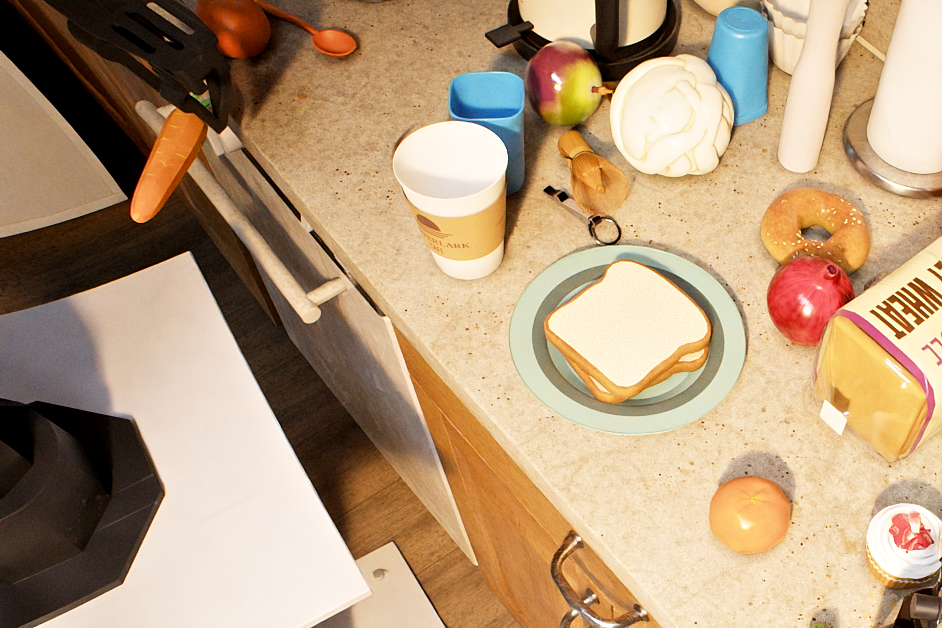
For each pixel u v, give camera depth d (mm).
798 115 866
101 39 662
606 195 878
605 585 896
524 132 898
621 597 876
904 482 789
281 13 908
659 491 750
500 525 1129
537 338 777
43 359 799
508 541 1151
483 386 767
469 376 769
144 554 738
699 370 793
